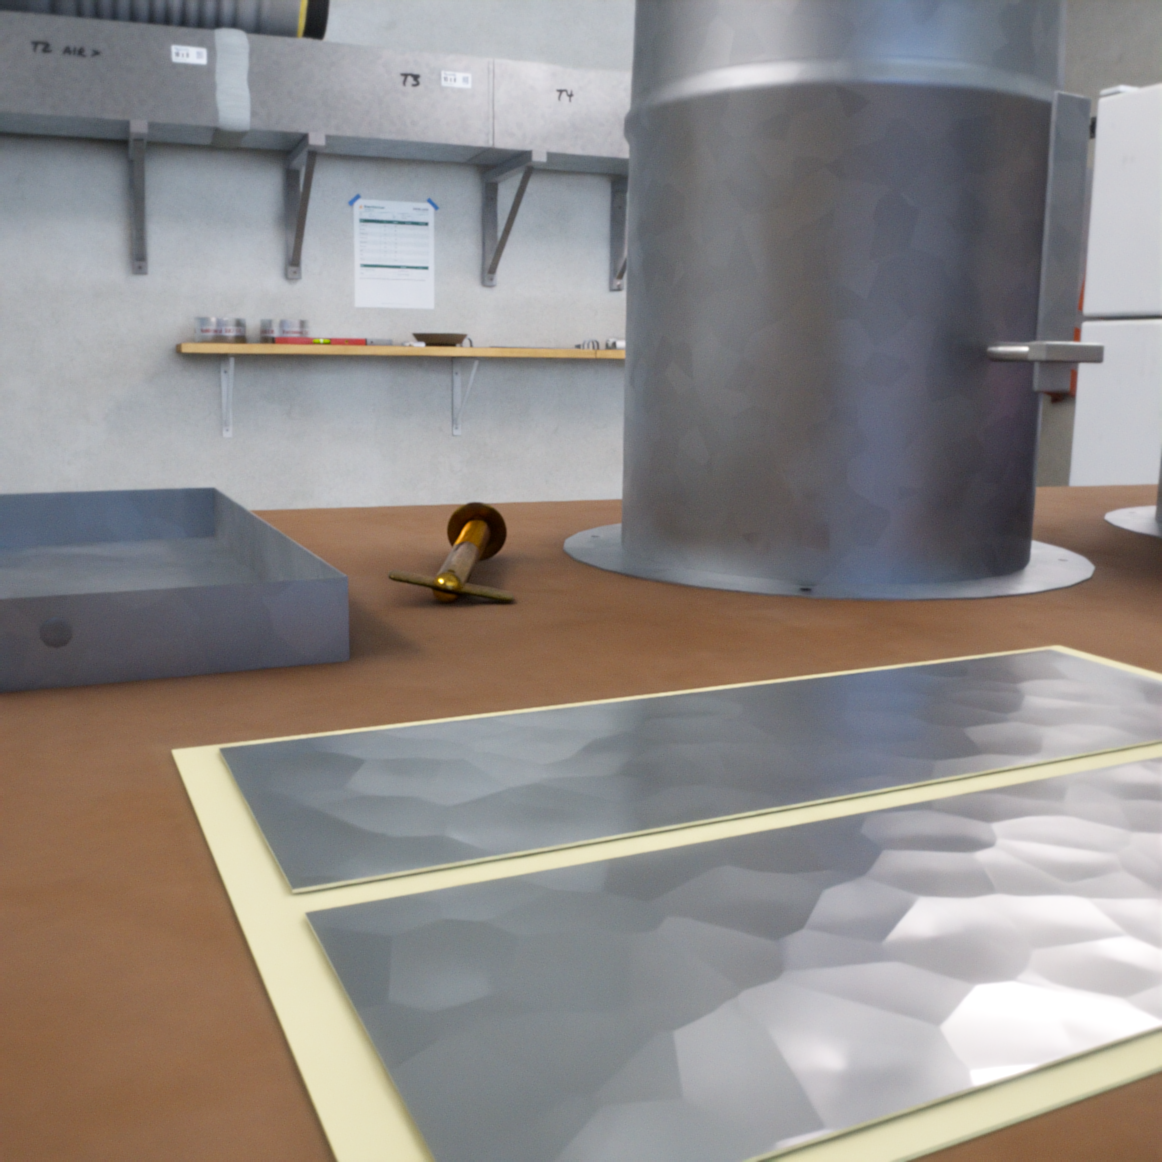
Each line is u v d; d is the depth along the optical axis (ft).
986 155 1.200
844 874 0.534
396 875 0.530
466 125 9.237
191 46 8.438
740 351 1.249
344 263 10.377
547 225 10.973
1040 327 1.163
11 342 9.535
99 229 9.629
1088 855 0.557
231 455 10.306
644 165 1.336
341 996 0.431
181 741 0.720
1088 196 11.086
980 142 1.194
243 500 10.407
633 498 1.412
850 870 0.538
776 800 0.624
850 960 0.456
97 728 0.741
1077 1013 0.419
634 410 1.398
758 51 1.197
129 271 9.764
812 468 1.240
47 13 8.253
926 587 1.240
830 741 0.723
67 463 9.840
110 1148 0.347
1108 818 0.604
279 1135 0.355
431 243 10.617
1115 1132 0.360
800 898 0.509
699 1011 0.419
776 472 1.252
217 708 0.789
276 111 8.720
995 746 0.718
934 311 1.211
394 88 8.989
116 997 0.430
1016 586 1.255
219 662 0.876
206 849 0.562
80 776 0.656
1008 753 0.705
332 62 8.800
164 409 10.045
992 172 1.207
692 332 1.285
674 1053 0.393
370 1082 0.379
